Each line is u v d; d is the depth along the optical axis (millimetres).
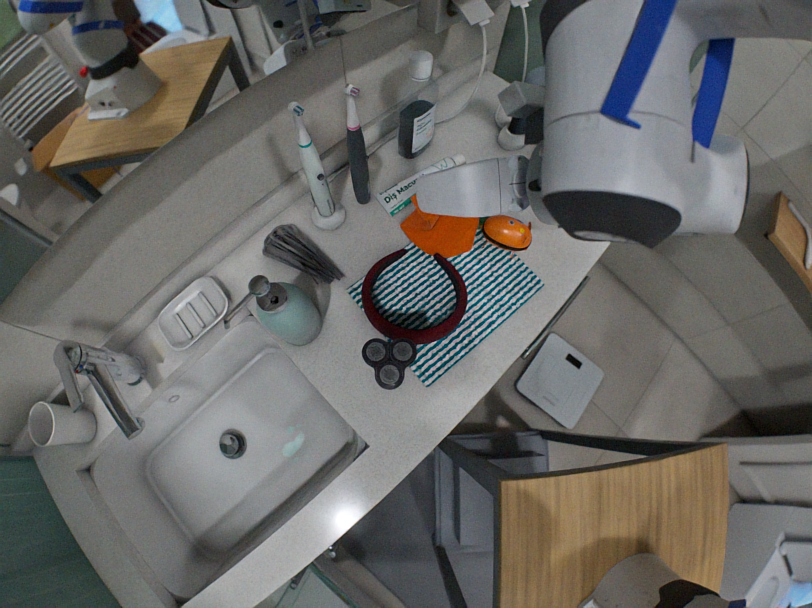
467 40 608
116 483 499
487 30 623
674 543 358
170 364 501
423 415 476
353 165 494
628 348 1354
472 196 299
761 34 90
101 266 386
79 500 416
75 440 413
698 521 365
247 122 416
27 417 407
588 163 163
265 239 555
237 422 625
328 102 495
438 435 466
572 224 193
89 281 384
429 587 1054
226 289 543
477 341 508
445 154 633
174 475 586
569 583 353
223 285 546
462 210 306
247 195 517
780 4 60
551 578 358
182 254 496
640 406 1267
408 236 569
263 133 450
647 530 370
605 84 148
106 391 379
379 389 489
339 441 615
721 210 170
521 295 532
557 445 1230
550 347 1333
